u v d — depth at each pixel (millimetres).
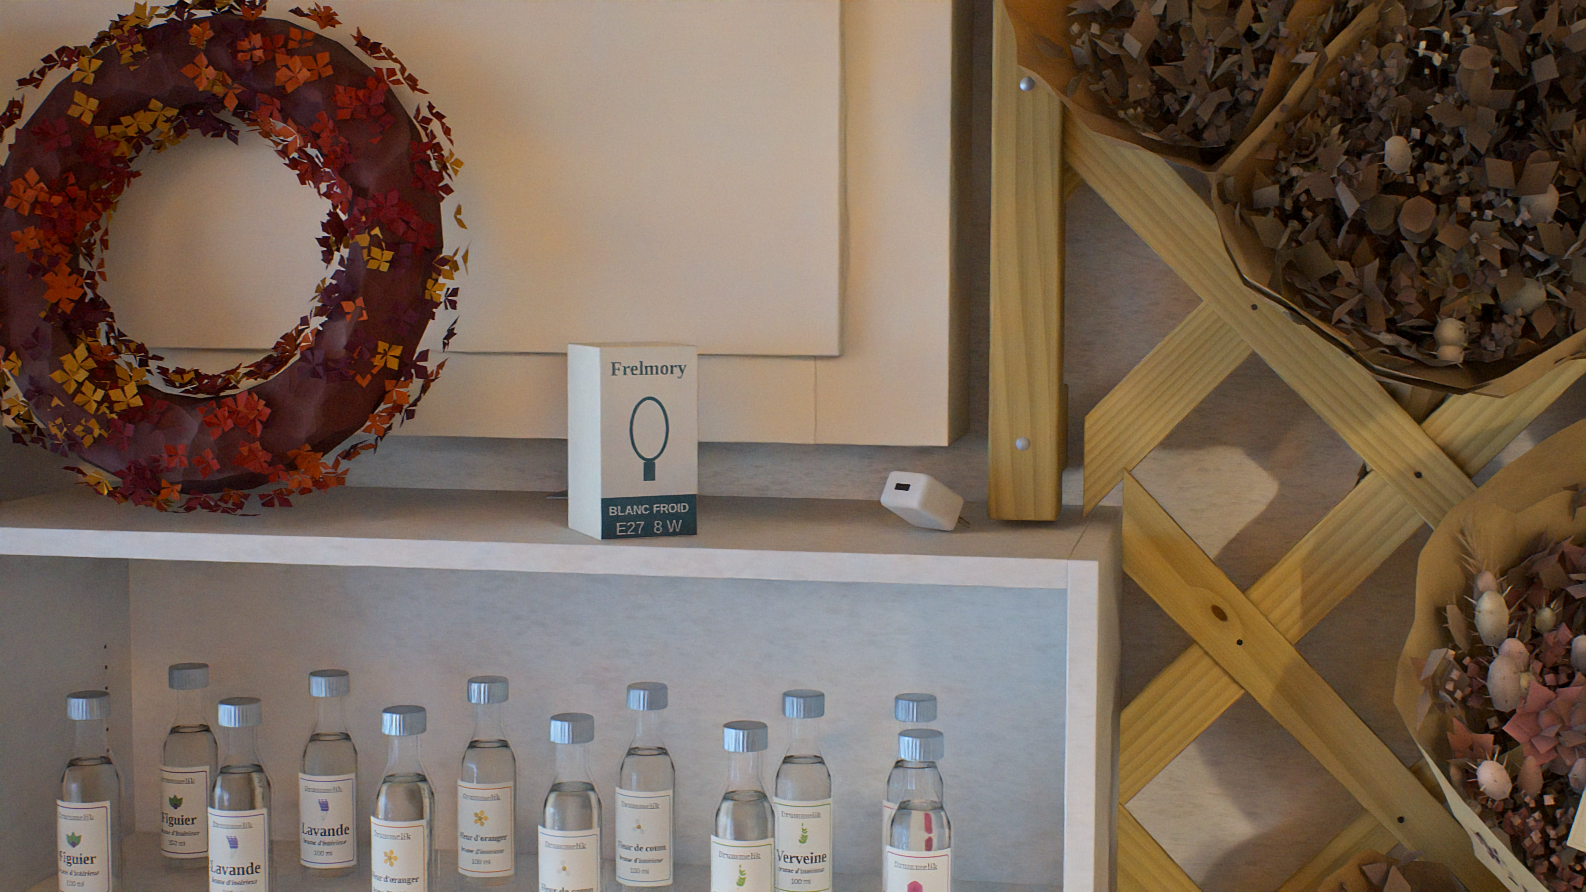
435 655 1687
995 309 1435
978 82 1575
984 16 1570
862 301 1484
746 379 1504
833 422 1495
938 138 1464
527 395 1537
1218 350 1428
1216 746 1582
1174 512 1574
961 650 1606
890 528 1450
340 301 1429
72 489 1669
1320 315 1292
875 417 1489
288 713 1716
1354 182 1218
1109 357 1573
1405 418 1401
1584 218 1255
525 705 1676
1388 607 1550
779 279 1474
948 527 1424
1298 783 1573
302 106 1449
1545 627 1294
